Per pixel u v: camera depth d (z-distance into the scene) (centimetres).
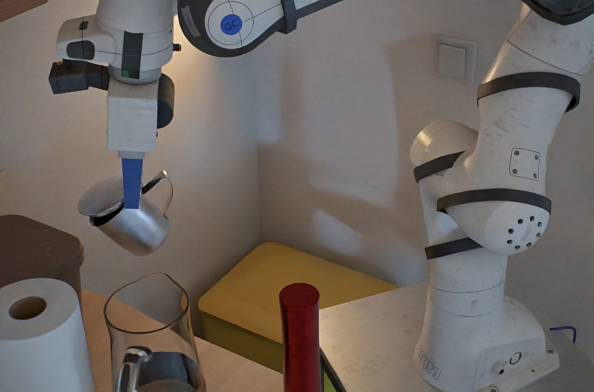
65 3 138.3
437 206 121.3
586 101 150.5
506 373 136.8
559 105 113.4
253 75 188.0
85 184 153.2
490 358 132.7
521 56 111.8
